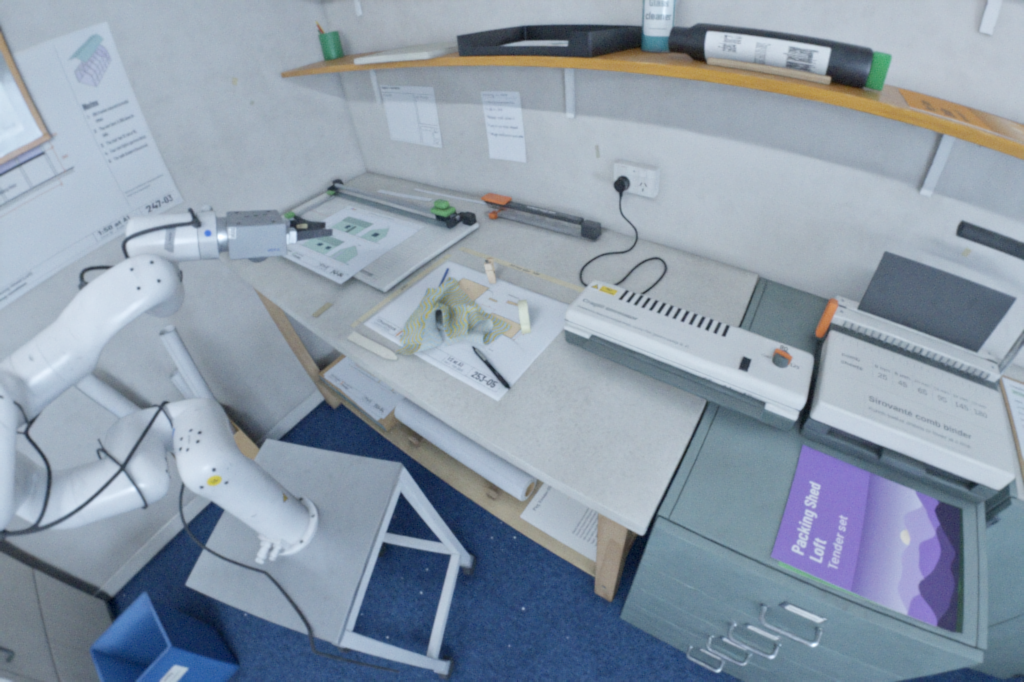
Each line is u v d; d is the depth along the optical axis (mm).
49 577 772
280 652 1023
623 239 1139
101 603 929
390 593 1212
